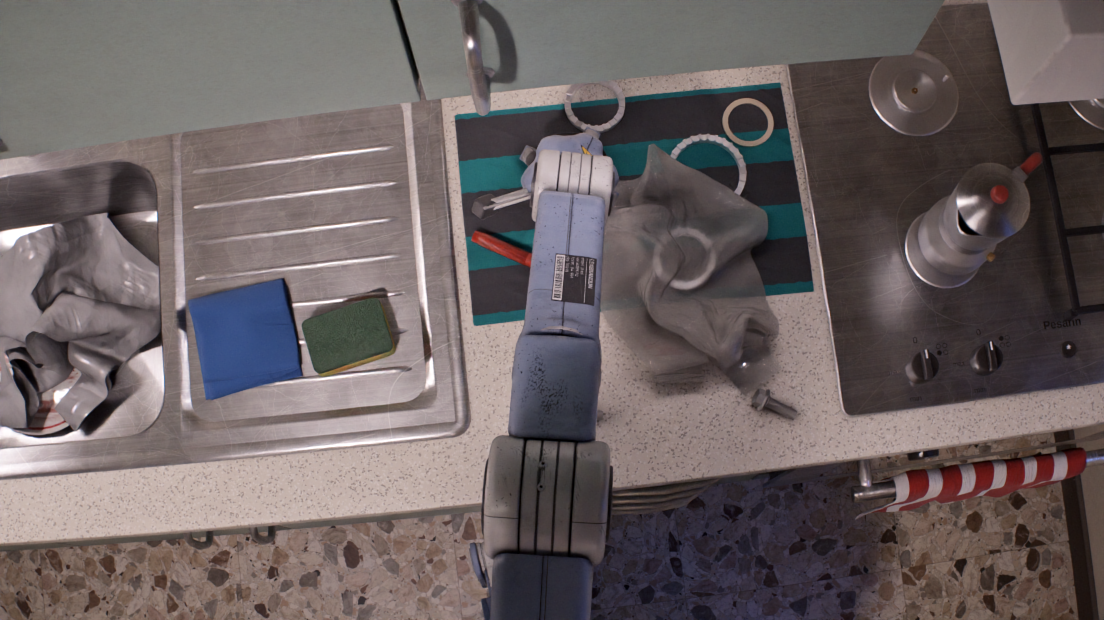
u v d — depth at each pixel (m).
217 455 1.473
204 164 1.556
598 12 0.880
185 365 1.502
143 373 1.659
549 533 0.964
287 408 1.493
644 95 1.568
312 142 1.561
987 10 1.588
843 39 0.968
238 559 2.324
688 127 1.559
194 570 2.320
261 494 1.468
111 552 2.325
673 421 1.486
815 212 1.531
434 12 0.850
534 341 1.039
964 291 1.511
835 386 1.493
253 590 2.312
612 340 1.505
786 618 2.301
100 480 1.471
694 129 1.558
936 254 1.440
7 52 0.809
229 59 0.878
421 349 1.508
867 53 1.000
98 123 0.953
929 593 2.308
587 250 1.131
